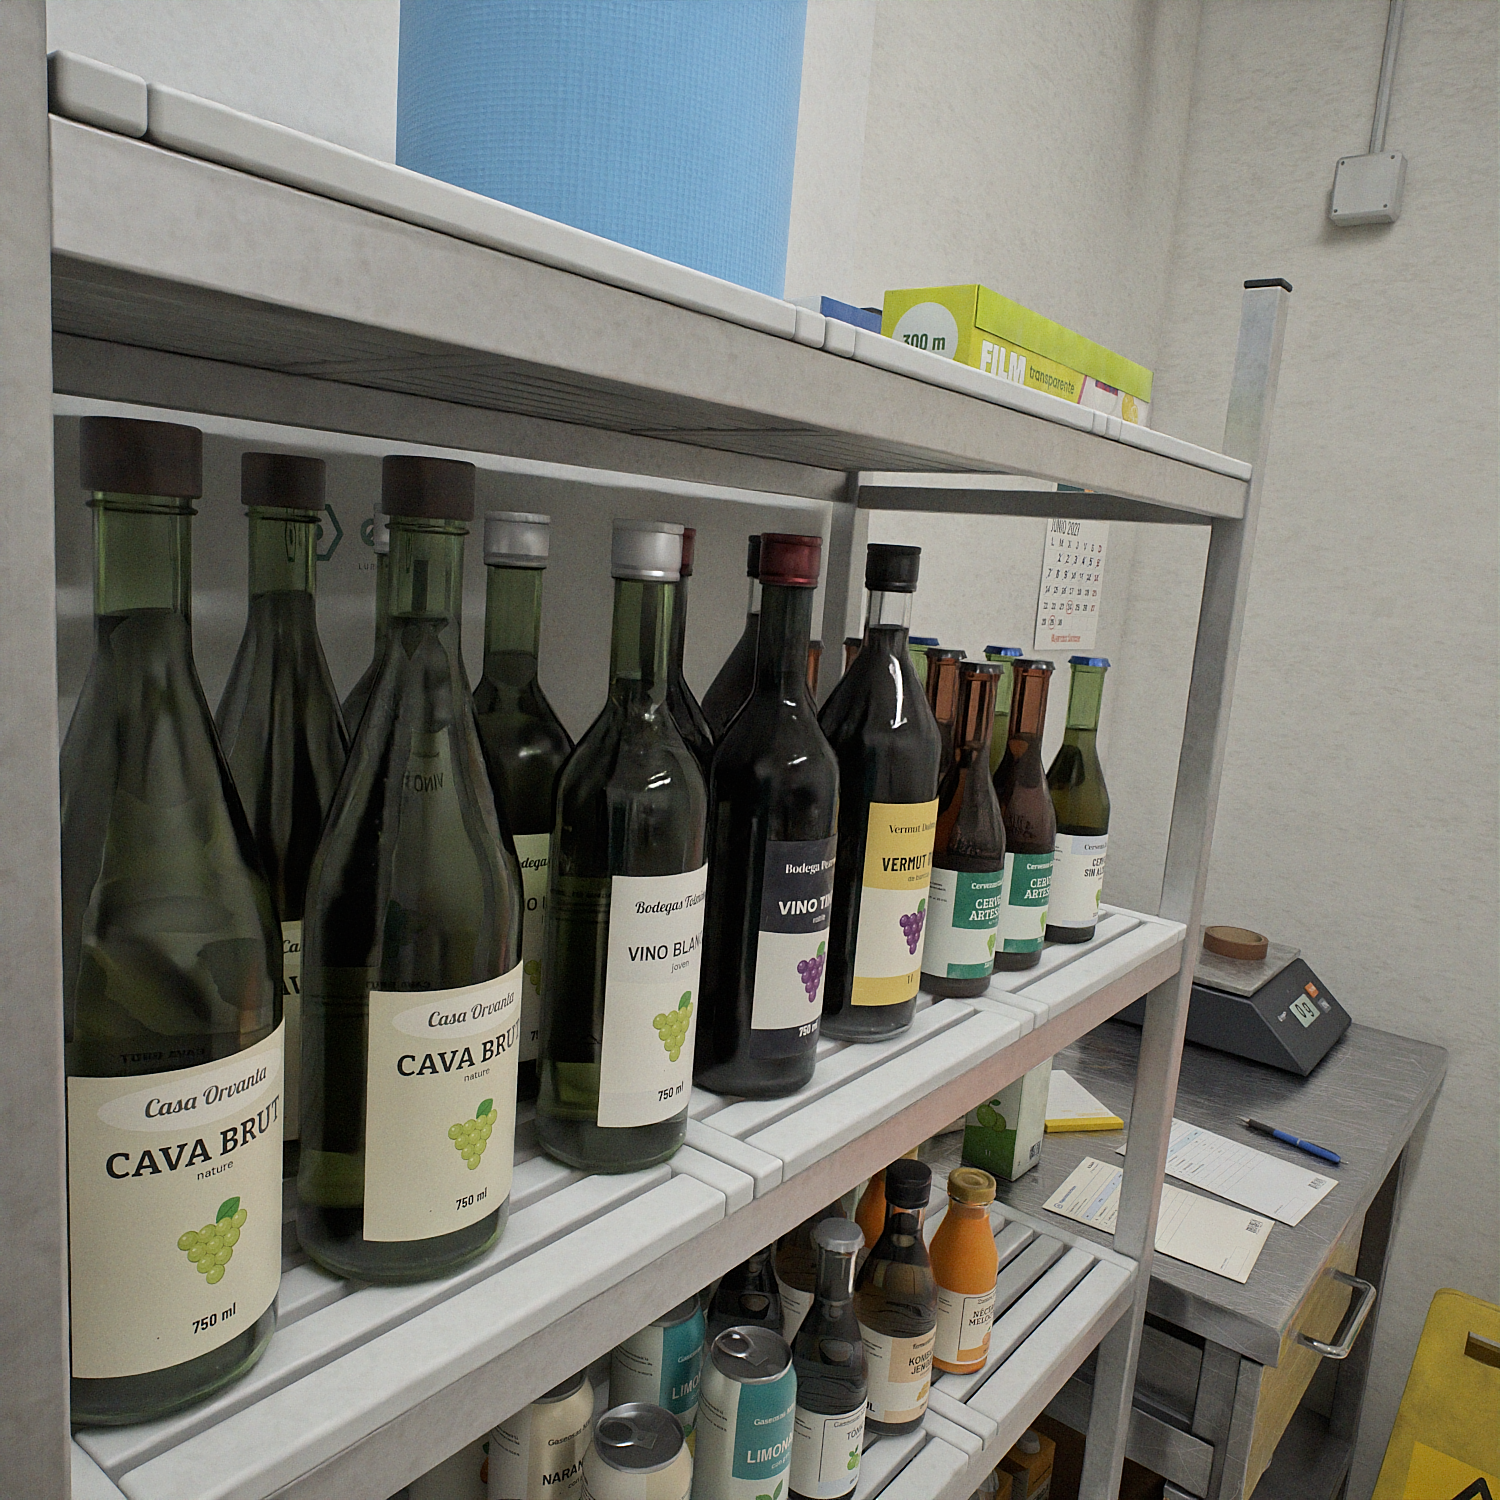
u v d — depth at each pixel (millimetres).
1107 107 1770
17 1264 303
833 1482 776
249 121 305
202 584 766
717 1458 695
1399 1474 1719
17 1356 307
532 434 894
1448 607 1836
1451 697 1844
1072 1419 1272
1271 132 1935
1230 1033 1761
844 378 525
